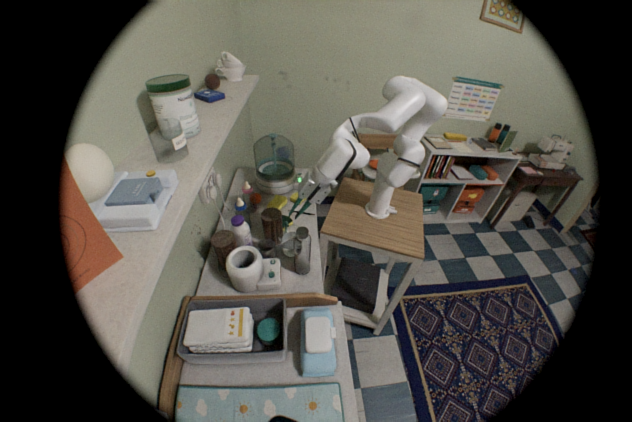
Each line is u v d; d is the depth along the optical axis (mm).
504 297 1828
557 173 2080
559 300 1798
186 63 742
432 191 2251
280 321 753
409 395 1286
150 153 488
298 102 1852
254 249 810
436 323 1646
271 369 646
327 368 628
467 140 2107
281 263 932
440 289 1866
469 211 2468
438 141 1979
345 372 656
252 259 856
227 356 591
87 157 280
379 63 1717
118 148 449
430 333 1588
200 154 496
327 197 2516
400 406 1239
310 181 701
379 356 1460
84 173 275
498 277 1986
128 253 292
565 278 1987
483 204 2461
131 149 493
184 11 673
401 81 722
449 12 1502
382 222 1121
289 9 1430
